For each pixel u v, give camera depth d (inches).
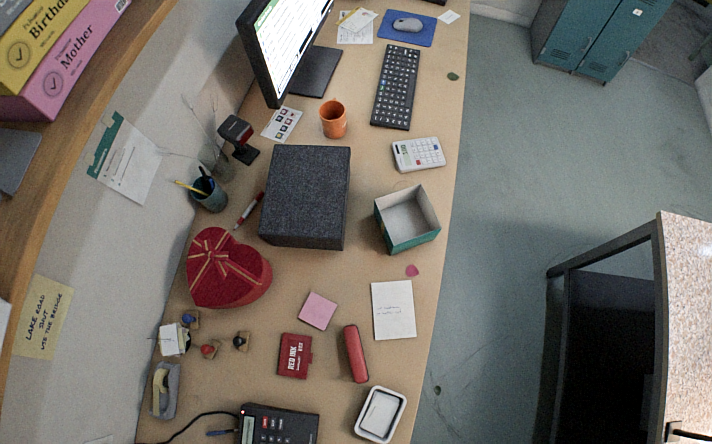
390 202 35.94
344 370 31.80
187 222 36.07
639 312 52.07
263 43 28.67
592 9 60.82
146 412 29.59
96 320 23.29
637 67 85.51
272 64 31.84
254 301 33.98
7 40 7.66
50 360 18.18
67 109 11.06
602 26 63.83
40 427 16.50
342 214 31.67
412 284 34.66
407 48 44.75
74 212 19.88
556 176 71.45
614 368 48.92
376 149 39.87
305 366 31.38
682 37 94.42
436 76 43.84
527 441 53.29
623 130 76.55
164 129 28.64
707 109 79.14
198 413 29.92
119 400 26.42
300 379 31.45
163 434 28.90
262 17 26.83
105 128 21.34
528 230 67.17
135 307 28.61
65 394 19.49
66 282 19.77
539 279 63.75
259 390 30.98
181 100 30.05
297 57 37.24
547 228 67.32
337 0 49.63
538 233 66.96
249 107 42.12
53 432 17.72
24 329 15.82
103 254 23.58
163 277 32.90
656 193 70.45
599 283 54.10
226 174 38.84
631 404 46.51
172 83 27.94
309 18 36.81
